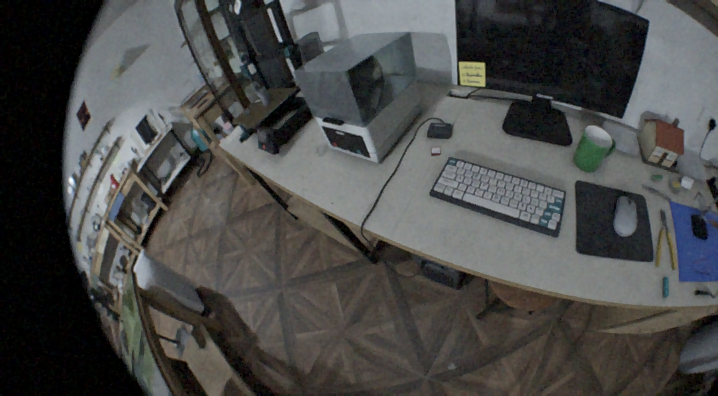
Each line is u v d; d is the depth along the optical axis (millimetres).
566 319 796
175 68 1555
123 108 833
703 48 212
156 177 1583
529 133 576
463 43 526
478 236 421
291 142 703
